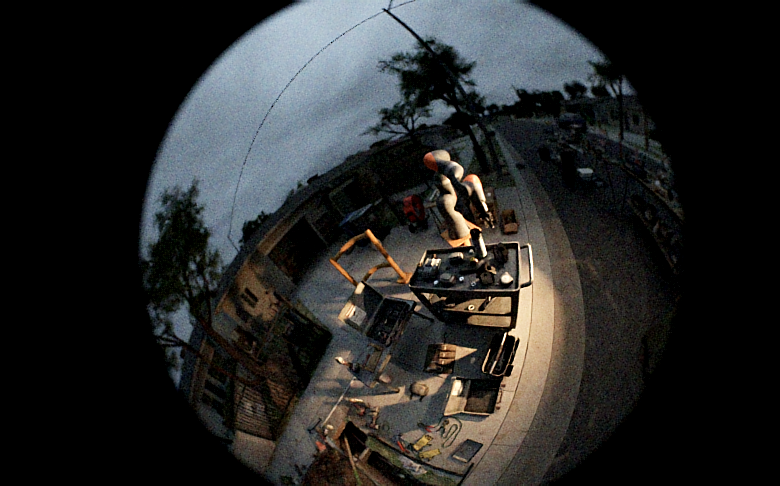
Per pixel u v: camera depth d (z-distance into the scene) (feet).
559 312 3.391
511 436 1.243
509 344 3.780
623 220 2.357
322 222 24.105
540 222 6.581
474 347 4.421
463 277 3.758
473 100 23.502
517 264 3.126
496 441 1.324
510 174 12.098
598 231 3.638
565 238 4.972
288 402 4.012
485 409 2.469
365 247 15.343
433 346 5.206
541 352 2.915
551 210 6.568
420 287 4.037
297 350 8.151
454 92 9.586
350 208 20.585
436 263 4.357
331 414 3.653
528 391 2.220
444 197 4.298
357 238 7.676
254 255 14.232
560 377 1.864
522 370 2.879
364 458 1.615
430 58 5.522
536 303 4.202
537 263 5.241
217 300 7.848
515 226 6.741
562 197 6.556
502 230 7.774
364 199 23.135
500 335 3.843
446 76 7.783
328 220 25.047
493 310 3.696
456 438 1.952
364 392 4.500
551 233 5.711
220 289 9.511
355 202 24.120
